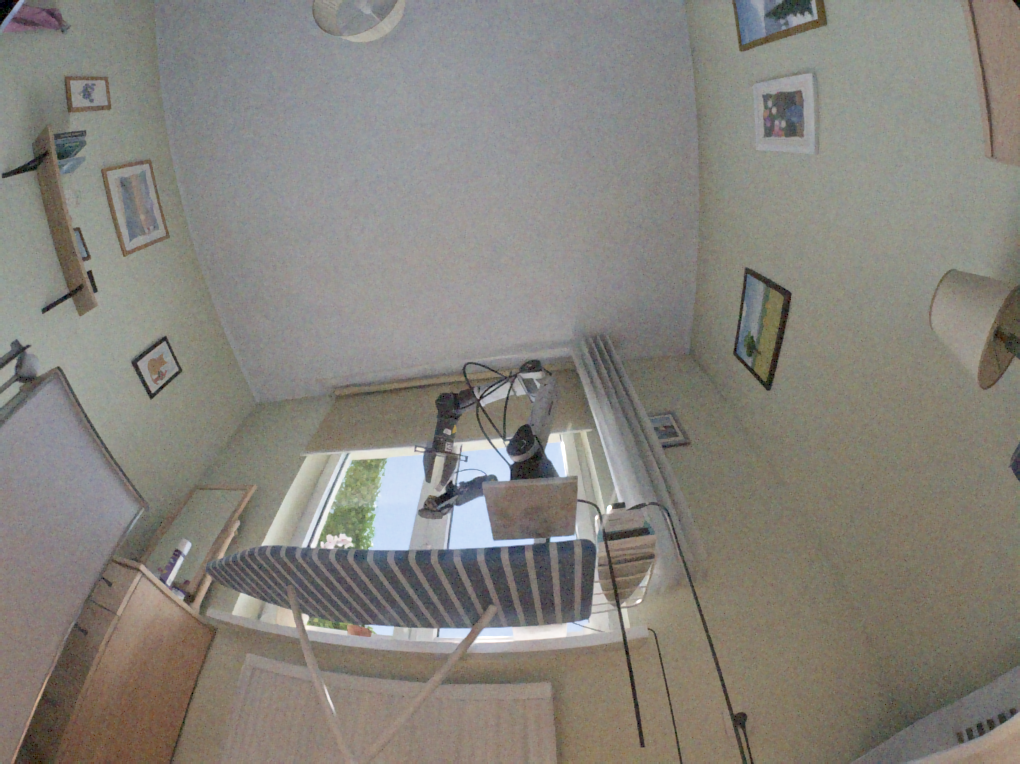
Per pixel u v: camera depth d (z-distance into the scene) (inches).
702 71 49.54
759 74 35.53
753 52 34.22
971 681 10.55
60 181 24.29
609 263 77.77
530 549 26.21
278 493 63.60
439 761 24.52
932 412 22.32
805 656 29.02
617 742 27.14
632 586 30.29
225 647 36.38
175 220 60.71
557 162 66.00
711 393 74.35
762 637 32.98
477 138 63.06
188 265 67.23
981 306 11.63
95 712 13.58
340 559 26.79
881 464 30.02
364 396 89.53
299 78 51.97
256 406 93.67
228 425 81.60
